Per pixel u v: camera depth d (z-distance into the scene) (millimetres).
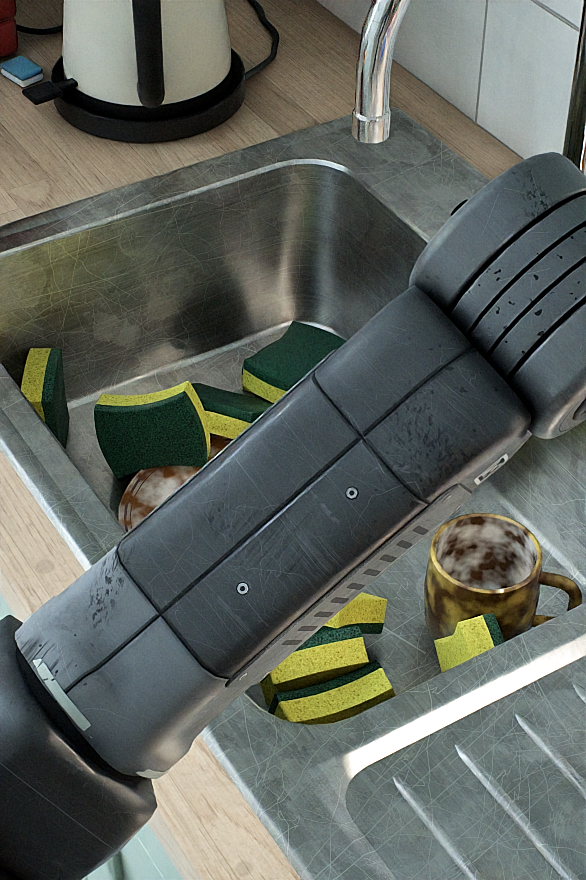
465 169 1425
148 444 1349
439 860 910
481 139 1469
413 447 498
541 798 941
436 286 509
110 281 1402
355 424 503
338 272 1491
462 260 500
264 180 1433
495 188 498
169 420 1334
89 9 1408
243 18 1638
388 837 921
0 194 1398
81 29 1426
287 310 1529
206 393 1398
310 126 1484
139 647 510
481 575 1277
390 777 951
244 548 506
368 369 504
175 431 1339
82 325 1412
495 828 926
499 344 500
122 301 1421
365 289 1461
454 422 496
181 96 1450
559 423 506
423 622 1261
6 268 1338
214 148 1455
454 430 496
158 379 1478
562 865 904
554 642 1021
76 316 1403
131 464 1362
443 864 908
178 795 936
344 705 1120
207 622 506
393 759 961
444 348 502
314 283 1512
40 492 1117
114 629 512
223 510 509
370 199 1408
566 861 910
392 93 1529
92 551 1075
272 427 510
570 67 1339
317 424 506
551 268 490
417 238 1361
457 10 1452
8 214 1375
